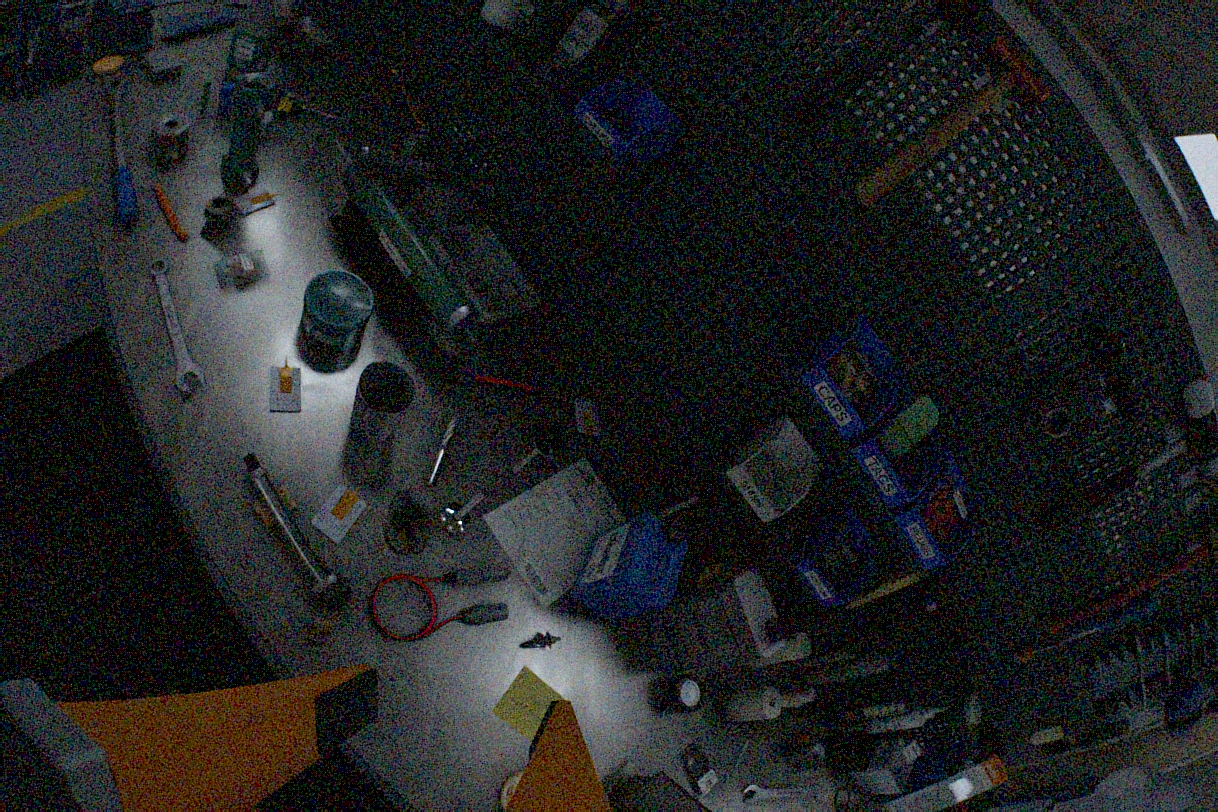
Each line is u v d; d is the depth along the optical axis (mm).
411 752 443
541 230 894
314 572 461
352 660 460
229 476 465
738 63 581
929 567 570
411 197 839
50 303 888
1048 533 578
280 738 80
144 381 431
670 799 522
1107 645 542
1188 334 352
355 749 410
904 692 727
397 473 602
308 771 908
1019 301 508
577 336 925
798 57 534
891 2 442
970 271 533
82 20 372
